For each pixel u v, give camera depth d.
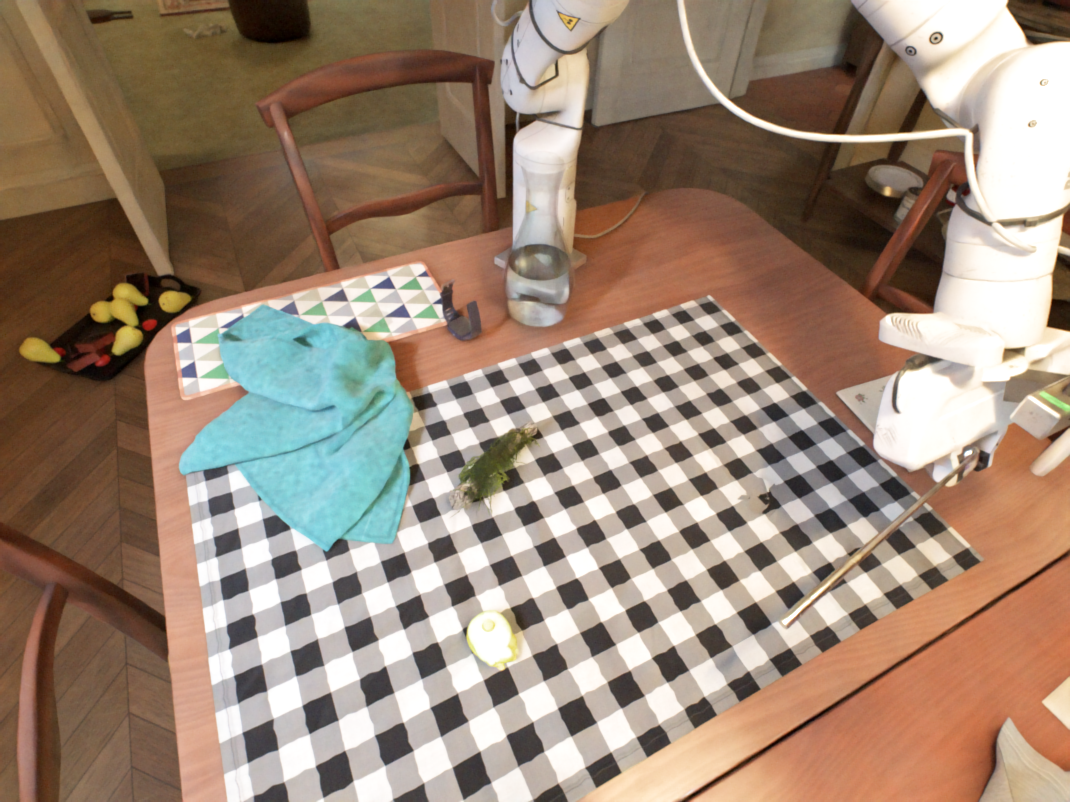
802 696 0.565
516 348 0.870
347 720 0.539
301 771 0.512
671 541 0.669
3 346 1.890
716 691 0.565
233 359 0.801
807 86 3.513
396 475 0.711
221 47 3.651
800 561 0.657
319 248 1.202
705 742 0.537
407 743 0.529
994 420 0.501
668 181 2.710
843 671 0.582
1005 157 0.400
